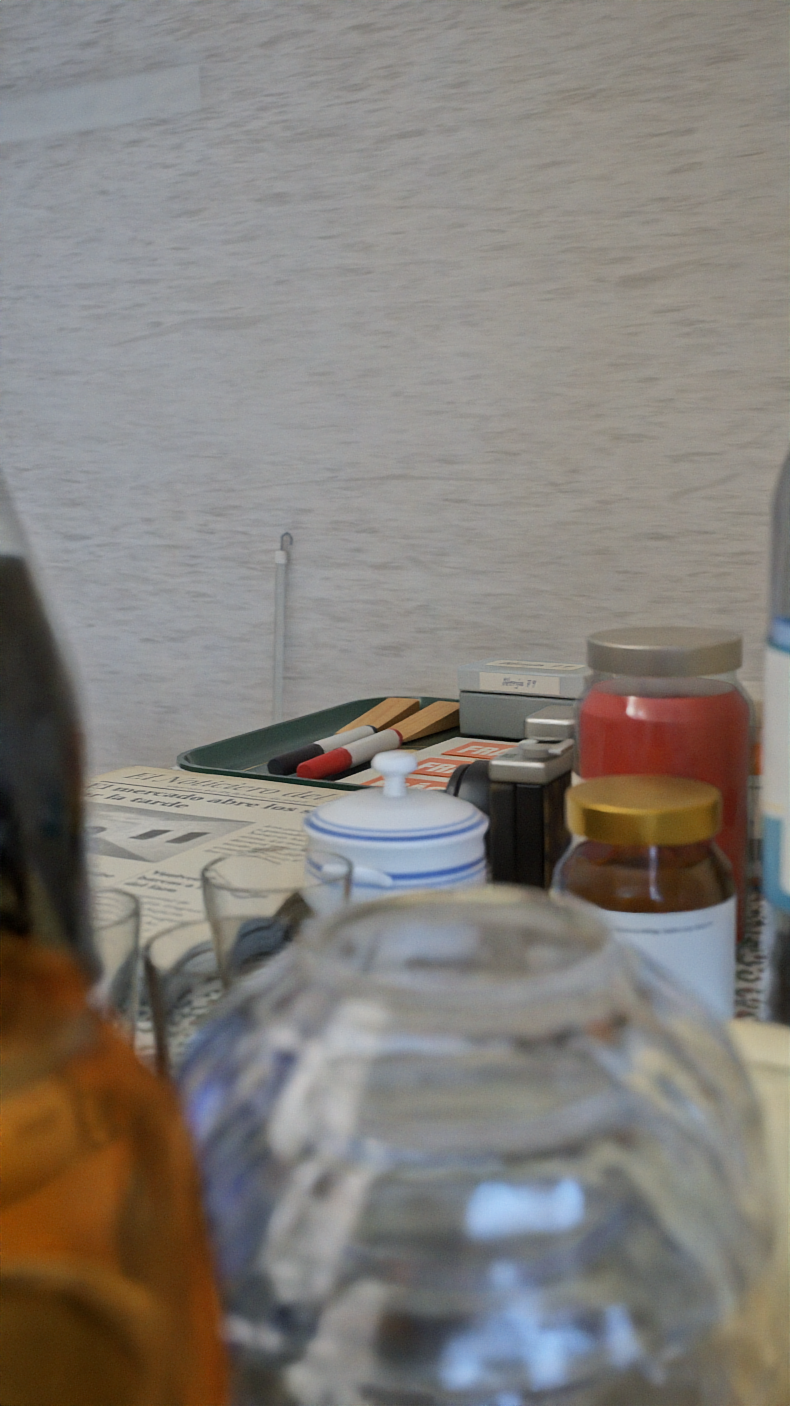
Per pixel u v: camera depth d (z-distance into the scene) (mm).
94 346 1574
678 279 1233
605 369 1280
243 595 1526
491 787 786
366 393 1409
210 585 1546
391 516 1417
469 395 1352
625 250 1253
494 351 1332
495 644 1381
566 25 1248
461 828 683
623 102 1233
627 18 1220
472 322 1338
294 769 1095
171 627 1583
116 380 1566
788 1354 388
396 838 669
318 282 1416
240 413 1489
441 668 1416
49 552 1658
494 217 1310
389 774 697
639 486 1281
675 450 1259
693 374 1240
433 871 674
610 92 1238
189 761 1113
